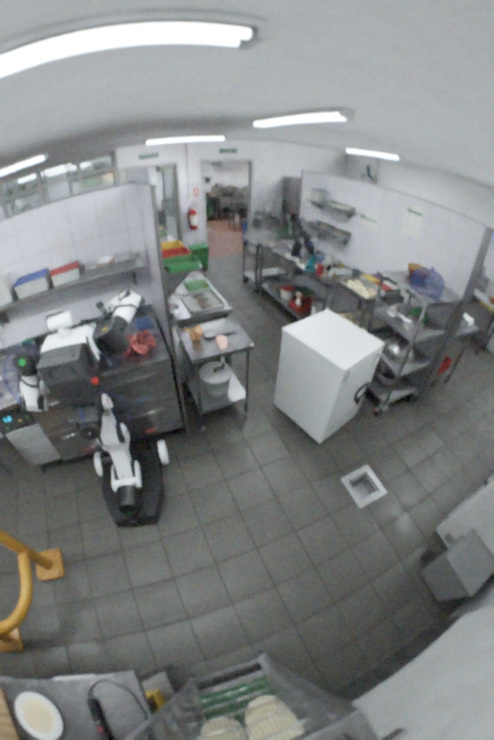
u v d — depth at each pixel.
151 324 2.211
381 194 2.287
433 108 0.609
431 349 2.448
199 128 2.386
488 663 0.462
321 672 1.241
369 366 2.163
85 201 1.557
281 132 2.681
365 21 0.189
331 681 1.187
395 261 2.508
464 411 2.708
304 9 0.196
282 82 0.766
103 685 0.665
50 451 2.103
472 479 2.114
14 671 1.054
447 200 3.304
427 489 2.104
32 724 0.450
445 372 2.871
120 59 0.428
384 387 2.706
